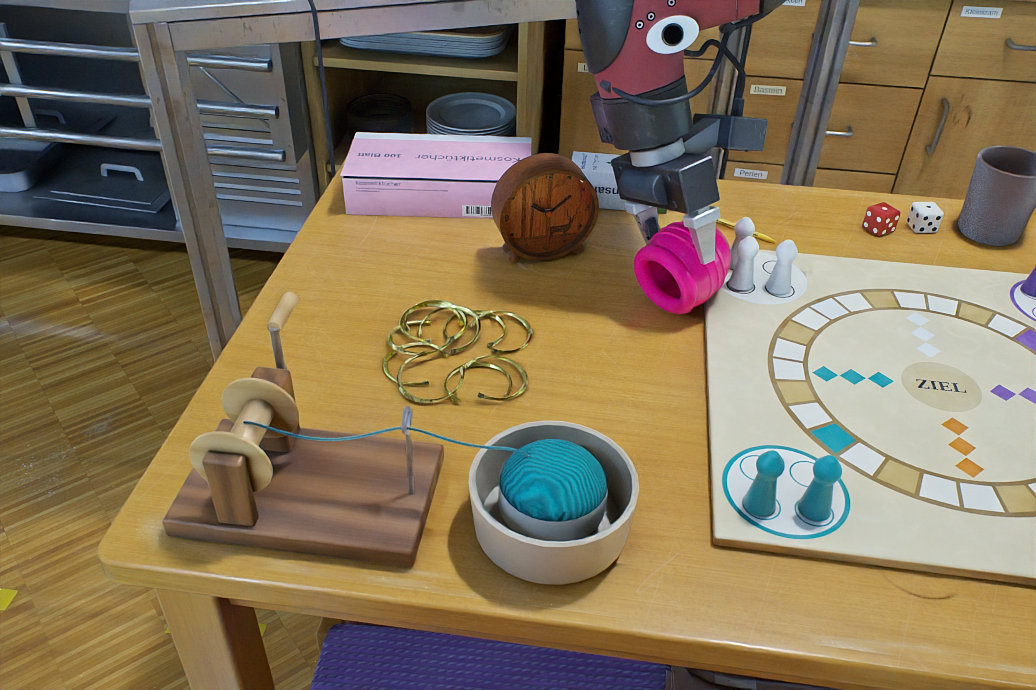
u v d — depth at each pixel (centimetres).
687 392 86.3
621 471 72.2
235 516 69.0
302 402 83.9
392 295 97.7
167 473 76.6
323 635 97.0
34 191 225.2
